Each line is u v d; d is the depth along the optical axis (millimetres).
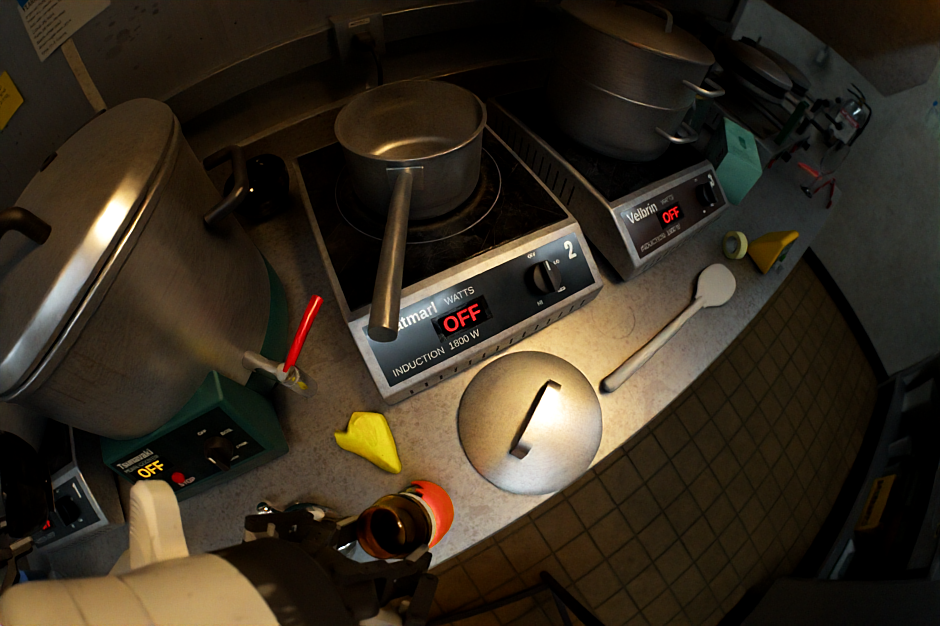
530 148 569
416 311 397
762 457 1207
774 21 1170
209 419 278
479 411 422
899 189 926
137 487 102
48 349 117
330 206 450
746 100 780
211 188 294
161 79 343
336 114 590
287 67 455
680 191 525
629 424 431
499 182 481
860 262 1371
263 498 361
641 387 455
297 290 503
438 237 430
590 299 487
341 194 461
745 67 591
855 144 1115
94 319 151
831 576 665
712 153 671
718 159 619
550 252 445
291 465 386
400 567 187
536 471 389
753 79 595
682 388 455
